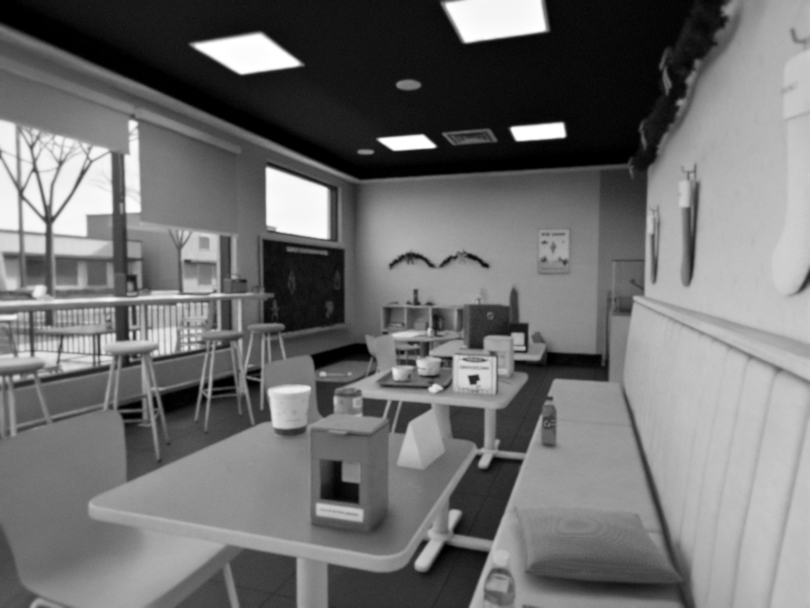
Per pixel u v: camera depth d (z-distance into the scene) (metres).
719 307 1.630
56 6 3.429
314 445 0.983
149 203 4.582
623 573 1.274
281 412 1.531
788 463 0.799
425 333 6.835
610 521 1.435
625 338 5.082
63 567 1.400
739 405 1.095
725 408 1.162
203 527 0.987
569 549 1.323
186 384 4.570
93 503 1.083
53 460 1.473
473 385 2.139
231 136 5.691
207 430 4.205
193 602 2.008
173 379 4.972
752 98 1.339
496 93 4.998
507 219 7.916
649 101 5.204
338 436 0.968
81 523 1.518
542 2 3.333
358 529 0.966
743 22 1.437
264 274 6.283
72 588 1.309
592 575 1.286
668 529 1.677
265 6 3.419
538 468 2.134
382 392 2.161
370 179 8.383
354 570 2.233
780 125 1.133
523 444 3.952
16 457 1.375
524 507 1.602
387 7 3.425
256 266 6.167
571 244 7.646
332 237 8.242
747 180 1.366
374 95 5.066
